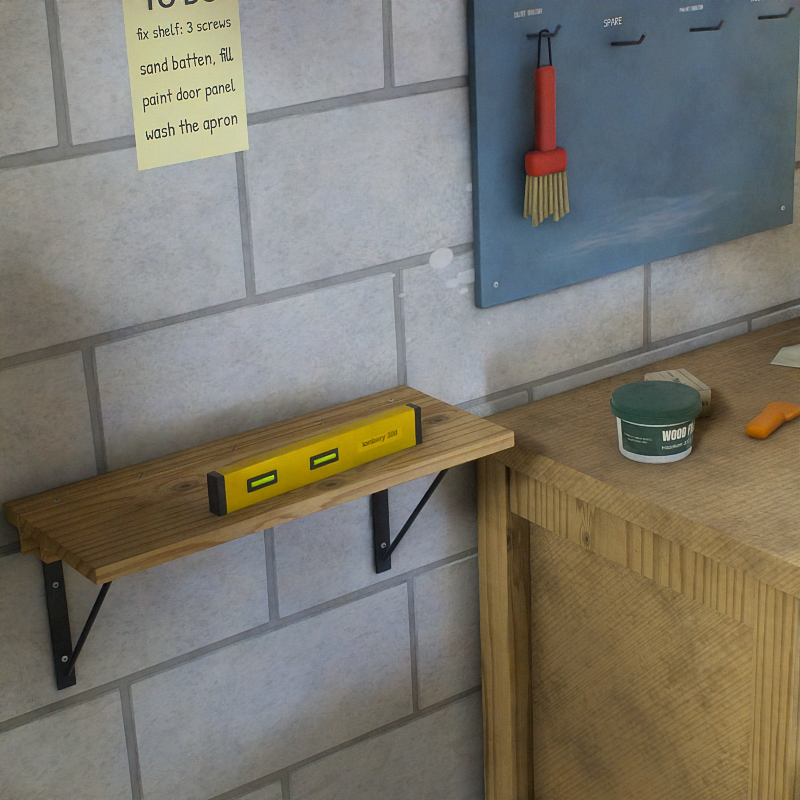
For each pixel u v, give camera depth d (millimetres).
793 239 2771
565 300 2508
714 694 2237
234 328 2181
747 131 2619
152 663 2240
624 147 2476
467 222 2361
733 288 2716
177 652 2259
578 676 2462
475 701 2613
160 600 2221
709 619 2210
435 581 2500
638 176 2507
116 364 2093
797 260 2790
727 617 2182
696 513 2135
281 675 2373
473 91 2295
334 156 2204
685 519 2126
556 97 2376
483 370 2448
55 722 2175
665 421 2246
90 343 2069
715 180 2605
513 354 2474
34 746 2165
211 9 2042
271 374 2233
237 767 2370
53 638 2132
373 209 2262
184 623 2253
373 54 2198
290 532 2319
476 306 2403
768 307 2778
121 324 2083
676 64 2494
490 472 2442
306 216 2202
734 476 2234
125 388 2109
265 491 2021
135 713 2245
